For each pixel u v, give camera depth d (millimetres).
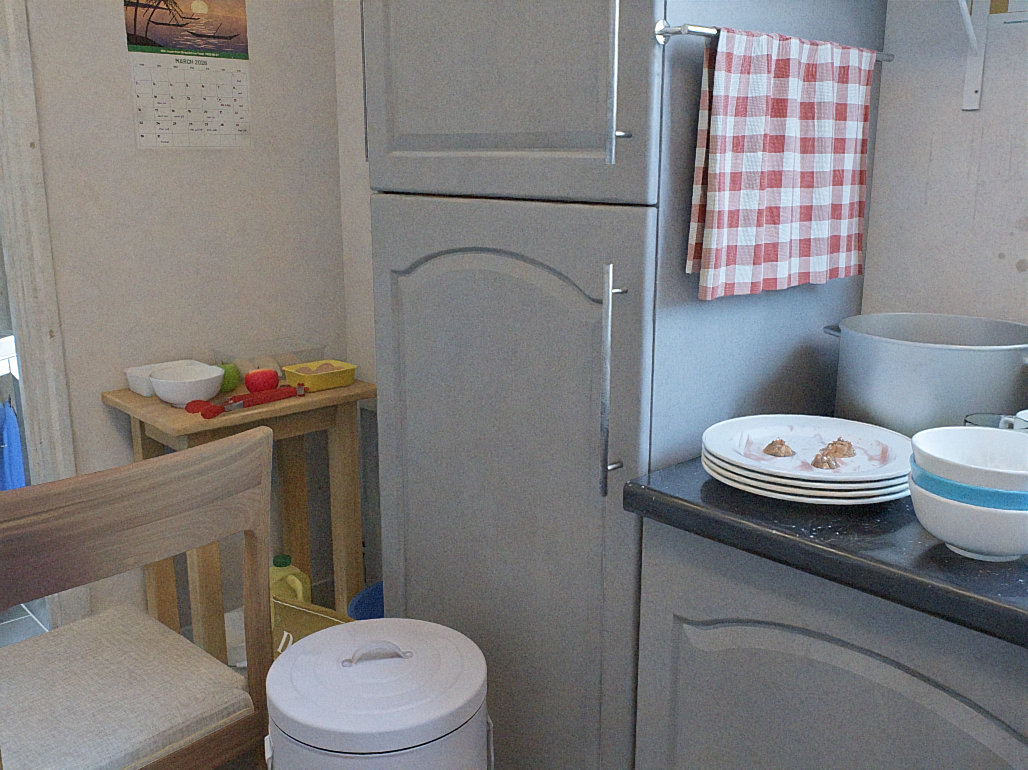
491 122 1351
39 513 1197
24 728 1442
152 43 2222
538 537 1417
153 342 2346
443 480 1567
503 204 1359
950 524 941
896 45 1469
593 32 1192
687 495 1145
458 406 1507
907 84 1467
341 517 2370
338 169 2614
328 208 2613
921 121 1460
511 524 1458
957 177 1434
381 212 1573
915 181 1481
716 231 1169
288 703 1255
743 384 1376
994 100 1380
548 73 1258
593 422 1299
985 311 1435
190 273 2380
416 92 1461
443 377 1523
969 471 914
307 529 2606
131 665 1620
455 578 1585
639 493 1175
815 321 1482
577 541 1358
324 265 2635
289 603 1979
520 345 1380
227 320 2468
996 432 1033
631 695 1328
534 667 1472
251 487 1449
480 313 1433
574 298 1292
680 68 1165
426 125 1456
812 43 1260
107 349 2274
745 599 1121
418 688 1280
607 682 1357
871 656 1020
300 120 2512
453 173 1426
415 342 1563
